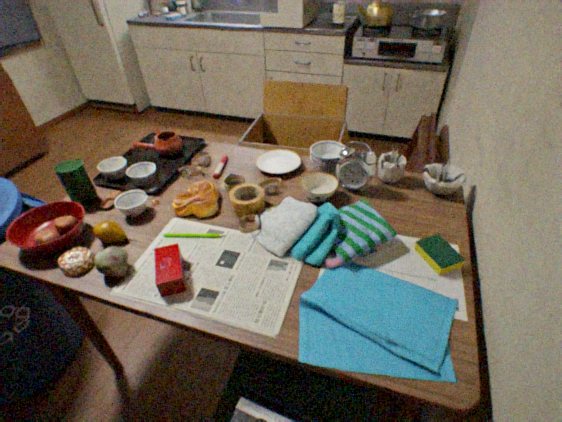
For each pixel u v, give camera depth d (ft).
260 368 3.107
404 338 2.287
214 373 4.554
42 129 10.259
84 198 3.488
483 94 4.004
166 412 4.200
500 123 3.094
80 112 11.328
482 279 2.731
